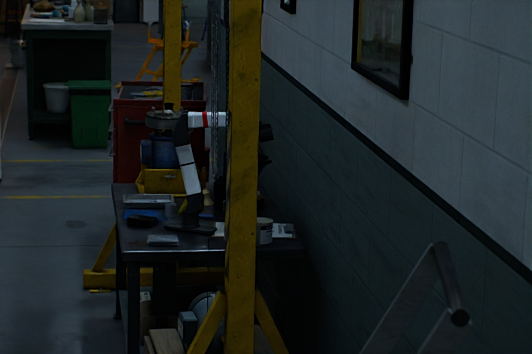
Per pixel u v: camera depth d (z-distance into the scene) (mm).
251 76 3666
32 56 9932
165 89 6158
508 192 2845
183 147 4957
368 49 4086
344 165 4508
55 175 8851
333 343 4714
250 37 3642
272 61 6045
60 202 8091
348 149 4443
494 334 2944
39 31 9907
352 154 4381
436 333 2182
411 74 3631
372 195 4101
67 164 9215
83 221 7642
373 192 4088
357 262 4318
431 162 3439
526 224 2735
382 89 3963
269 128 4961
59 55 10477
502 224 2885
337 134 4620
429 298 3468
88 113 9717
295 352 4947
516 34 2787
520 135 2767
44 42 10437
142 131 6560
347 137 4457
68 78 10528
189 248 4805
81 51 10497
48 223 7574
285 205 5718
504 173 2870
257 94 3680
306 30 5194
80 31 9955
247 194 3738
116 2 19523
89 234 7356
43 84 10363
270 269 6148
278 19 5868
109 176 8864
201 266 6785
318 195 4973
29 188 8446
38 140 10067
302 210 5310
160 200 5519
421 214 3539
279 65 5850
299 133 5365
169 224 5081
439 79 3361
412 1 3602
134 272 4782
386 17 3856
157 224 5140
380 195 3997
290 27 5560
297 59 5399
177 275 6363
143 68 12370
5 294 6229
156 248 4793
